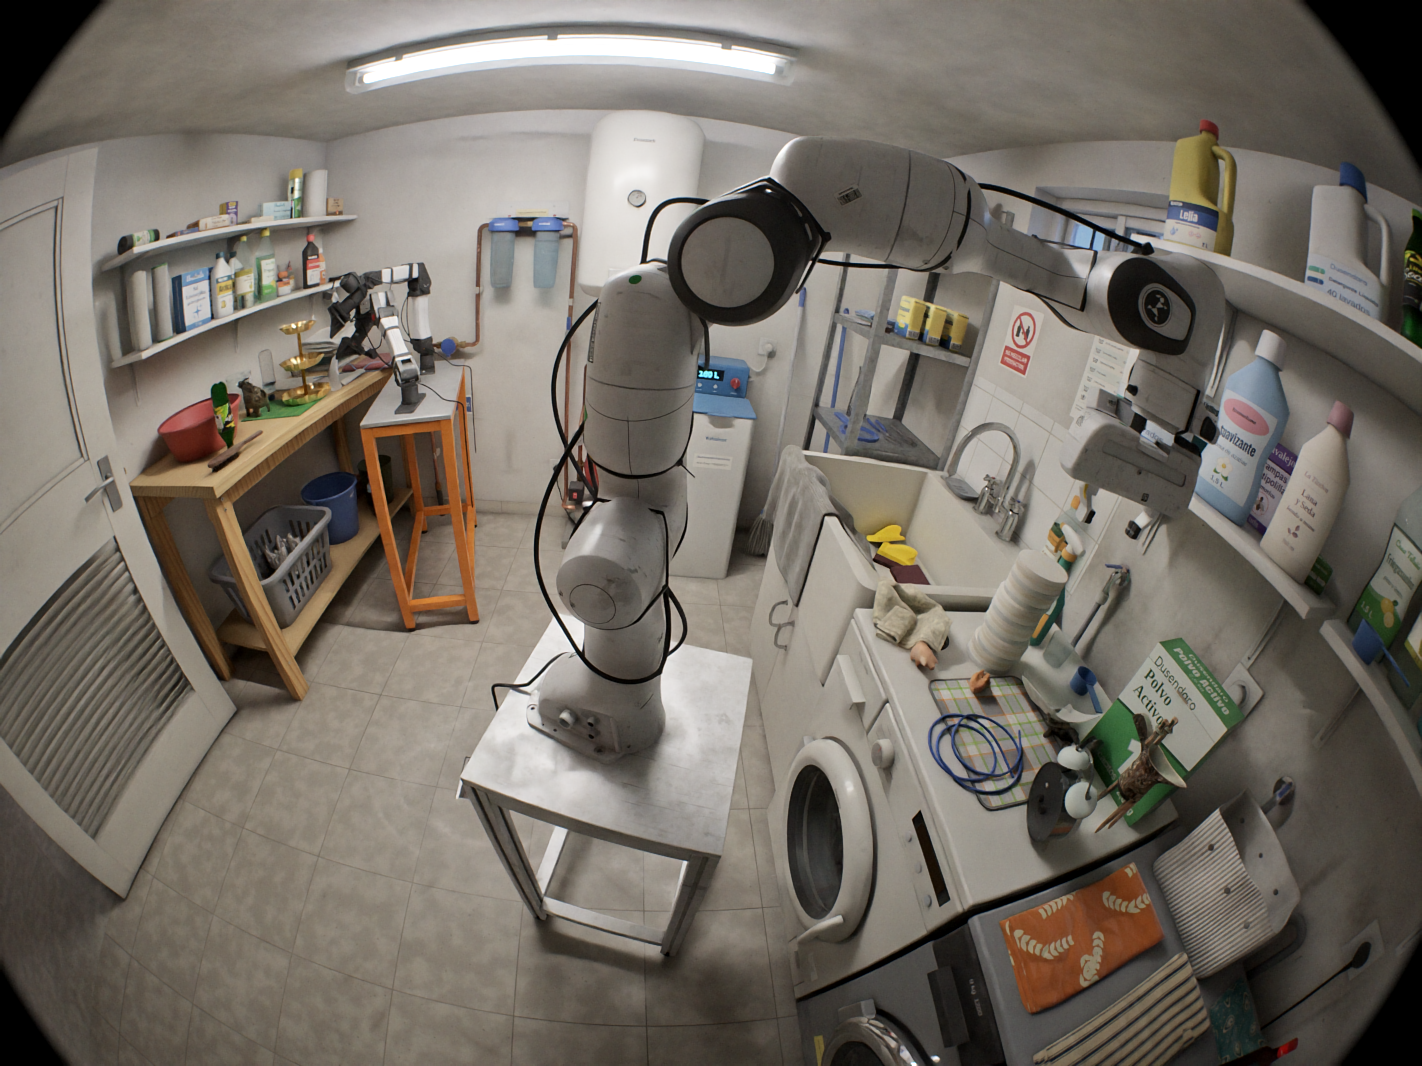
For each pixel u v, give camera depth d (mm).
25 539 366
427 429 1435
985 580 1247
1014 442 1163
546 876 1053
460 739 1479
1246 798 400
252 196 1081
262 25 296
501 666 1774
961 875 512
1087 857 512
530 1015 829
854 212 324
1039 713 756
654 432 460
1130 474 404
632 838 611
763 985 979
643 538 508
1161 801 523
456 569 2193
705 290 330
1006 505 1297
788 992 964
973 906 478
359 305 1476
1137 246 289
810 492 1300
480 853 1177
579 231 1877
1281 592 328
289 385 1576
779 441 2380
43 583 438
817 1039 758
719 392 2157
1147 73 326
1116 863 494
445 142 1537
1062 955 387
